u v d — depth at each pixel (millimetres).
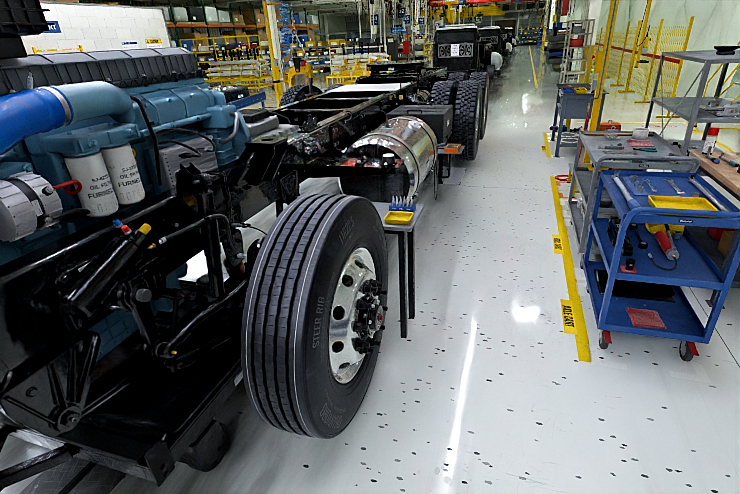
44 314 1302
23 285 1237
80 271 1375
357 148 3034
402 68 5956
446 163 4378
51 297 1317
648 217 2105
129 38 9454
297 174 2709
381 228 2083
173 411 1769
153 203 1692
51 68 1491
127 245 1421
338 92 5261
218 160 2201
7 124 1047
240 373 2014
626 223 2113
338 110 3788
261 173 2226
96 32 8710
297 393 1444
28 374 1245
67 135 1363
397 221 2351
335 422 1715
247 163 2101
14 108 1091
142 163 1873
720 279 2217
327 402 1603
